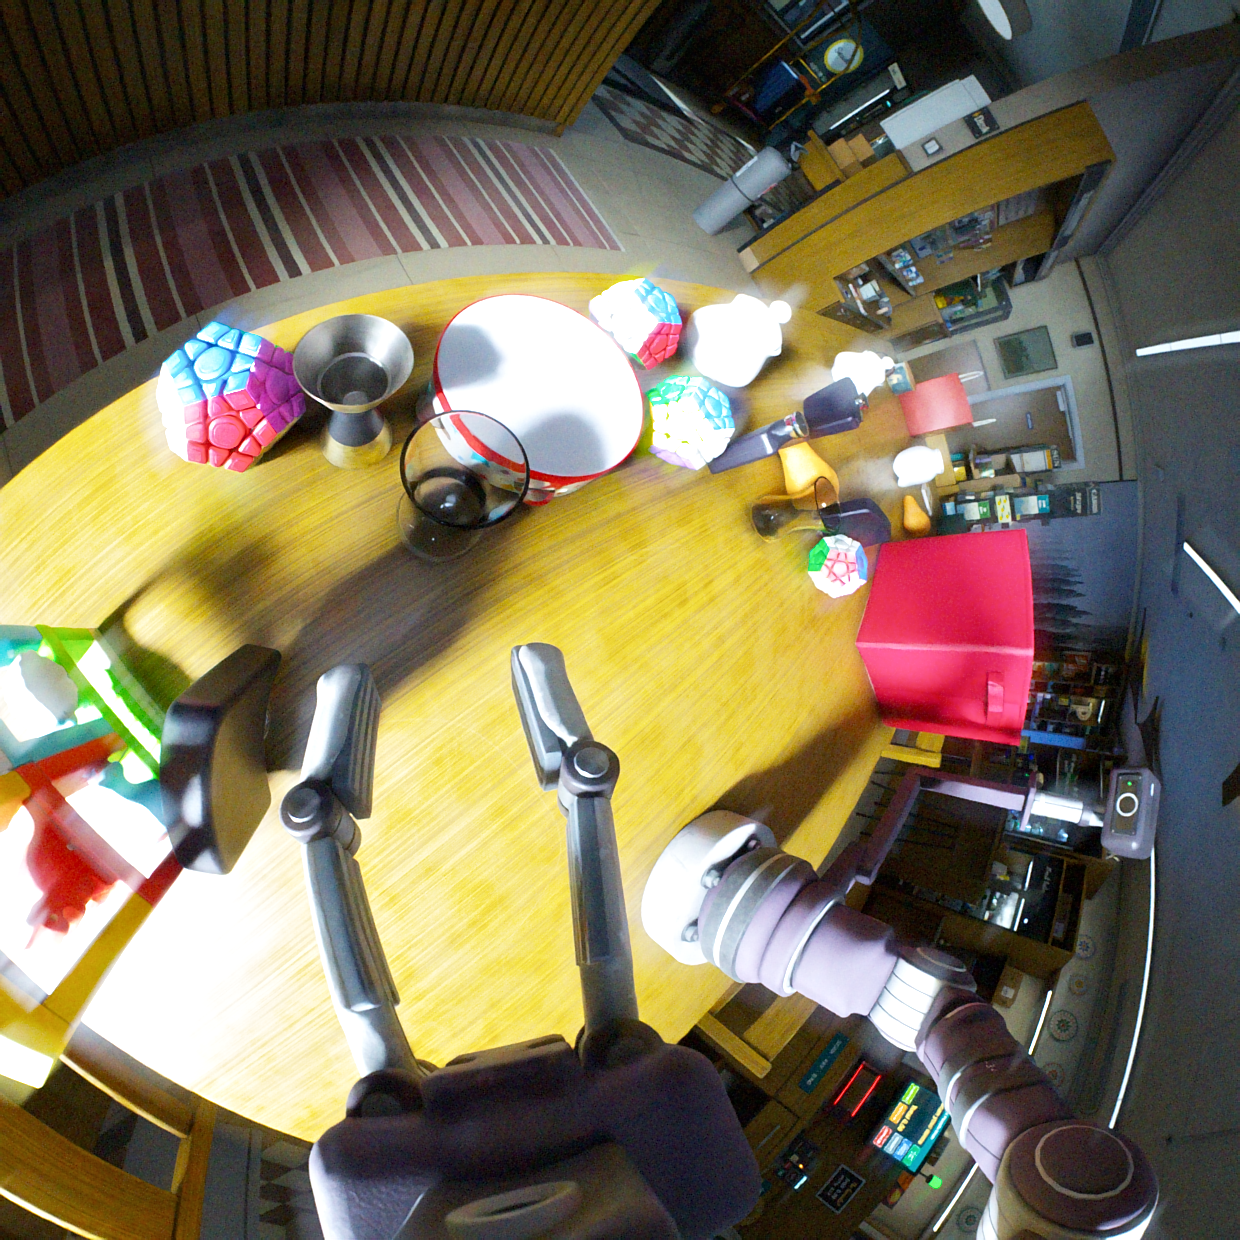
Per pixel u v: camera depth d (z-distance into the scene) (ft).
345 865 0.180
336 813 0.193
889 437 2.264
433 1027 0.777
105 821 0.367
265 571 0.545
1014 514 4.625
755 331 0.837
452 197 2.158
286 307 1.761
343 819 0.202
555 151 2.548
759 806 1.430
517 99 1.608
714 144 4.273
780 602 1.381
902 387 2.339
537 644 0.320
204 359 0.270
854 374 1.547
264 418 0.386
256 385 0.339
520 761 0.875
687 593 1.107
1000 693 1.292
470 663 0.792
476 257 2.533
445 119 1.666
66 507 0.273
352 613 0.650
